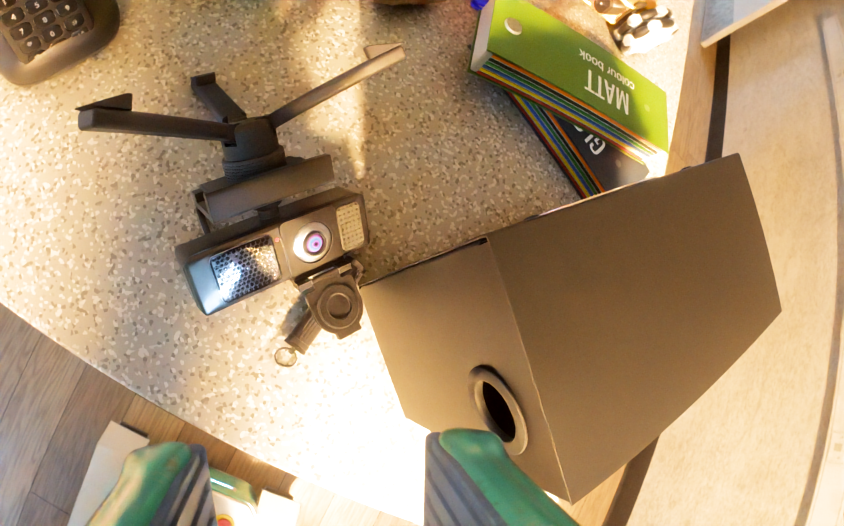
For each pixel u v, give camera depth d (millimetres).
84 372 883
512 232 117
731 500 1061
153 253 209
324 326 211
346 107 262
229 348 219
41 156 187
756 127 1715
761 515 950
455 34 303
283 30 251
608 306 128
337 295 216
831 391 947
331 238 217
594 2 341
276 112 181
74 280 190
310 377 234
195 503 54
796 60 1602
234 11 240
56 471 815
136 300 203
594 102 272
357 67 176
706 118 2038
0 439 764
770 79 1735
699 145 1959
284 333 232
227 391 216
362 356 247
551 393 115
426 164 279
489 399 207
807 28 1588
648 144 296
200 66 228
